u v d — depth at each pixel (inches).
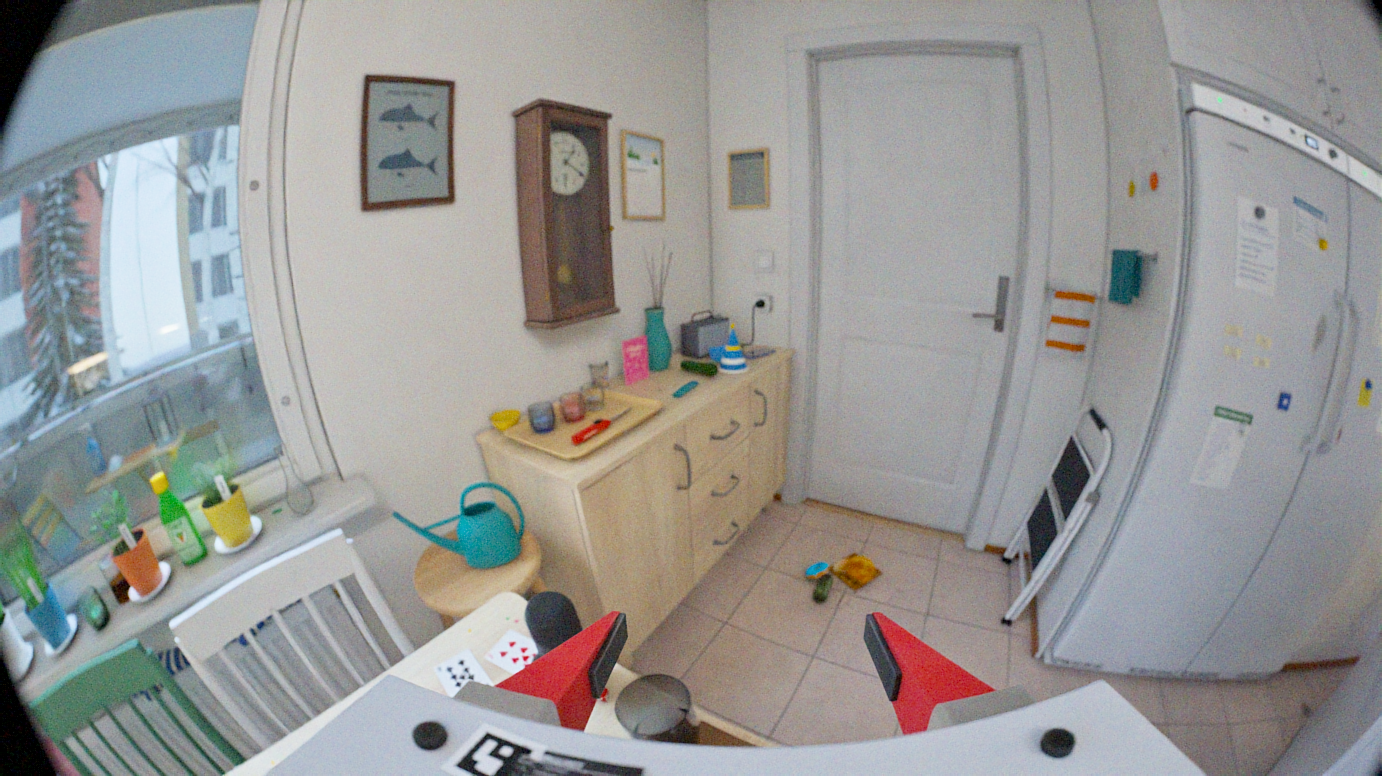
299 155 19.61
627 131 50.30
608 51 44.16
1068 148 39.75
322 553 18.12
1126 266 31.55
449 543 30.15
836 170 61.25
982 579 57.34
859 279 65.50
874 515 76.61
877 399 70.11
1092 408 43.93
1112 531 32.59
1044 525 47.67
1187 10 11.64
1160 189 24.48
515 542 32.69
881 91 53.06
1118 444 34.61
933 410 65.43
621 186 52.73
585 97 43.61
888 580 60.41
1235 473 21.09
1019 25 35.98
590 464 35.12
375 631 30.42
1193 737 18.50
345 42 18.77
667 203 61.66
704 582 62.57
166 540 13.08
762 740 15.18
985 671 41.38
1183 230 21.85
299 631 20.98
